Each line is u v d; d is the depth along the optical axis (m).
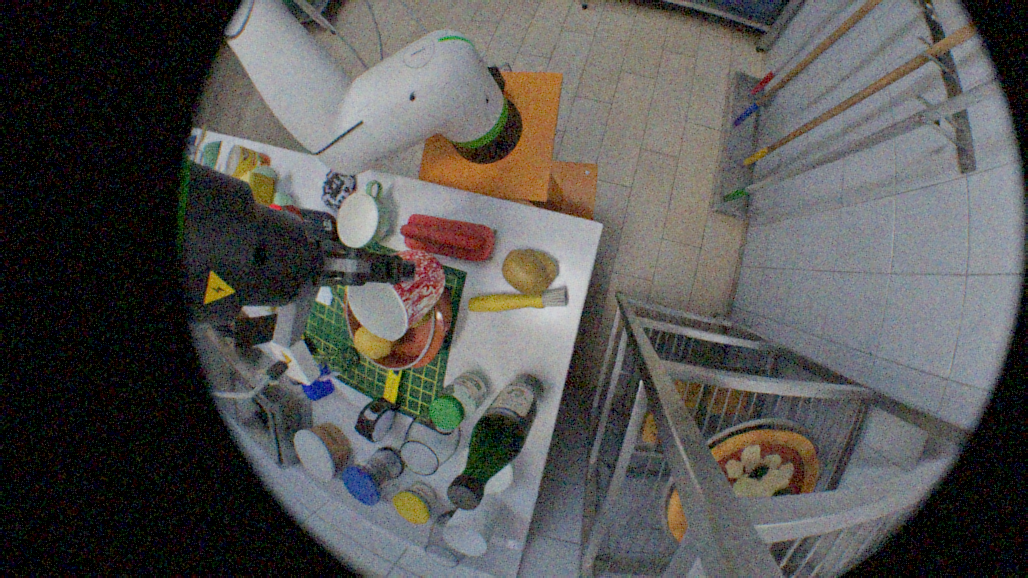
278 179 0.474
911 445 0.317
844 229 0.715
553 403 0.430
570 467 0.725
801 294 0.846
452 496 0.193
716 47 1.463
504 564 0.347
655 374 0.369
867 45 0.657
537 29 1.474
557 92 0.574
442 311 0.400
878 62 0.614
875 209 0.607
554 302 0.421
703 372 0.419
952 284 0.352
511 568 0.342
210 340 0.322
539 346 0.441
